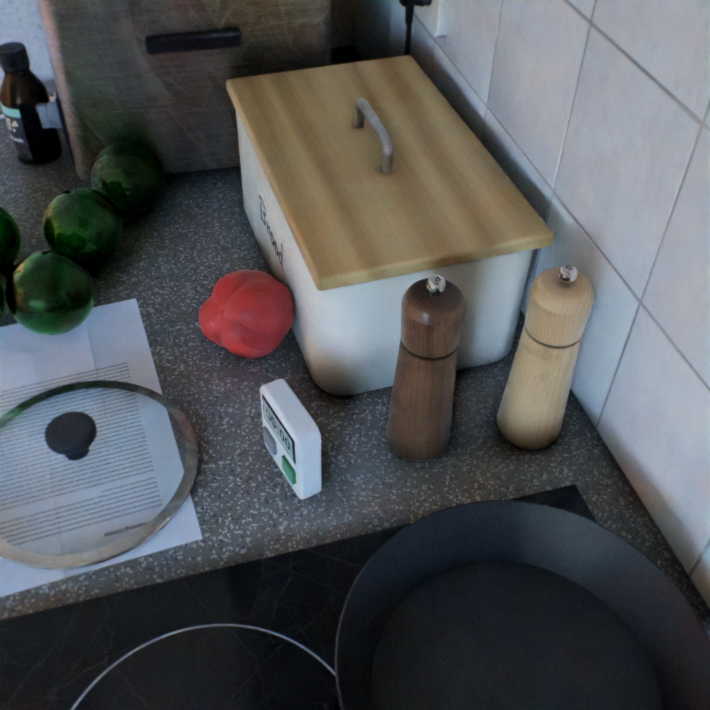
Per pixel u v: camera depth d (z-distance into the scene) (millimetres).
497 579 626
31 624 601
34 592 625
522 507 622
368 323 706
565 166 710
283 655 588
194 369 788
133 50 877
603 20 616
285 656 588
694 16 520
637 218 621
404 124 817
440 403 670
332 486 697
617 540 602
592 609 610
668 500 650
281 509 680
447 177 754
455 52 891
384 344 730
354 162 769
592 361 727
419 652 585
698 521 616
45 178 1003
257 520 673
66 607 610
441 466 714
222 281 755
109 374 781
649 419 656
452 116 830
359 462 715
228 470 707
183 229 938
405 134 804
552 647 589
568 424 749
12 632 596
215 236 930
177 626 602
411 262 671
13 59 935
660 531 671
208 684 573
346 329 704
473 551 632
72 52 864
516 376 687
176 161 978
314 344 736
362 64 903
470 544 630
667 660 571
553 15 683
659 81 566
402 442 704
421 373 645
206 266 893
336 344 717
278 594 621
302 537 662
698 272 563
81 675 575
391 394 700
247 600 617
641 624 593
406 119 824
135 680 574
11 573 635
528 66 740
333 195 731
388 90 864
